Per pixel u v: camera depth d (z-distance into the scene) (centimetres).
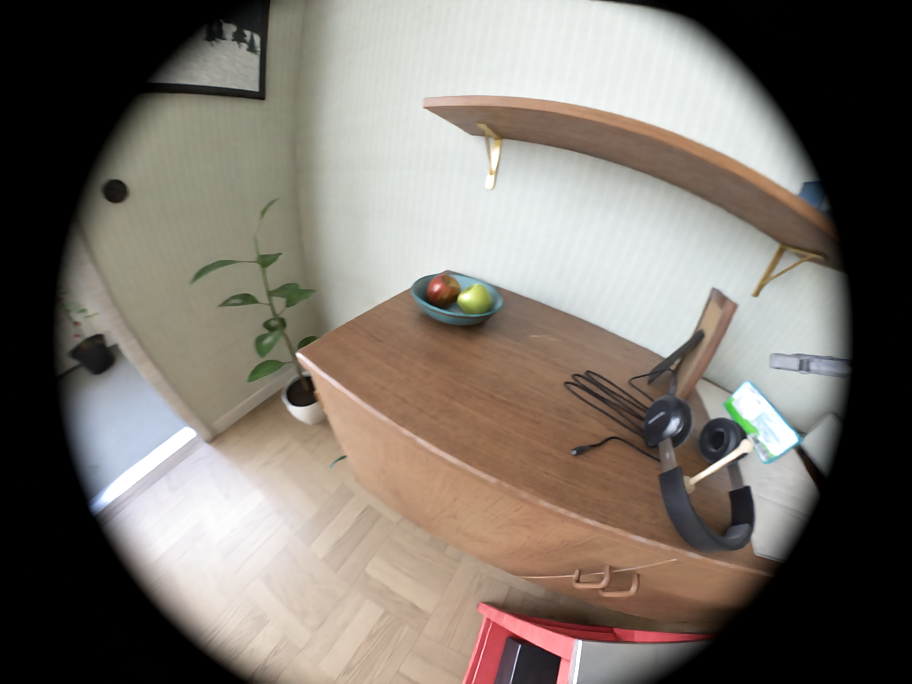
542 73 28.6
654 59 18.0
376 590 49.4
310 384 94.3
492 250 54.4
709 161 14.5
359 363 28.4
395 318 37.8
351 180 62.4
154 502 42.3
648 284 39.8
